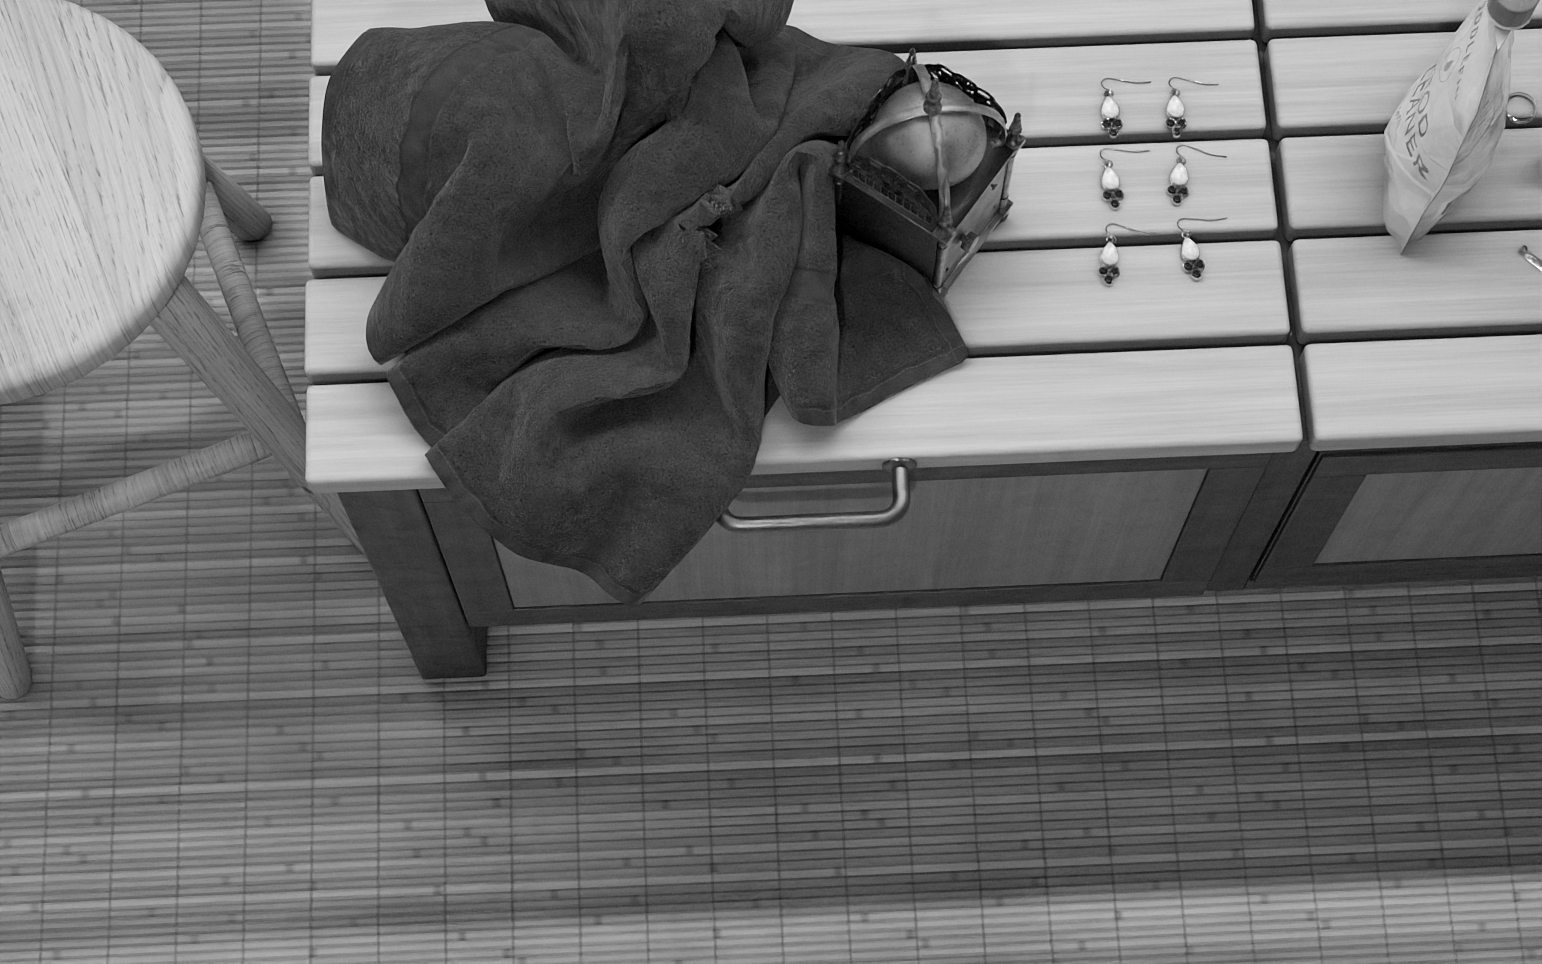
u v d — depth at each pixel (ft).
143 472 5.787
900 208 4.758
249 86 6.755
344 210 5.000
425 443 4.943
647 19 4.623
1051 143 5.190
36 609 6.306
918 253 4.875
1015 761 6.202
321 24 5.225
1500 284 5.064
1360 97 5.190
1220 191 5.122
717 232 4.915
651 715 6.232
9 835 6.127
